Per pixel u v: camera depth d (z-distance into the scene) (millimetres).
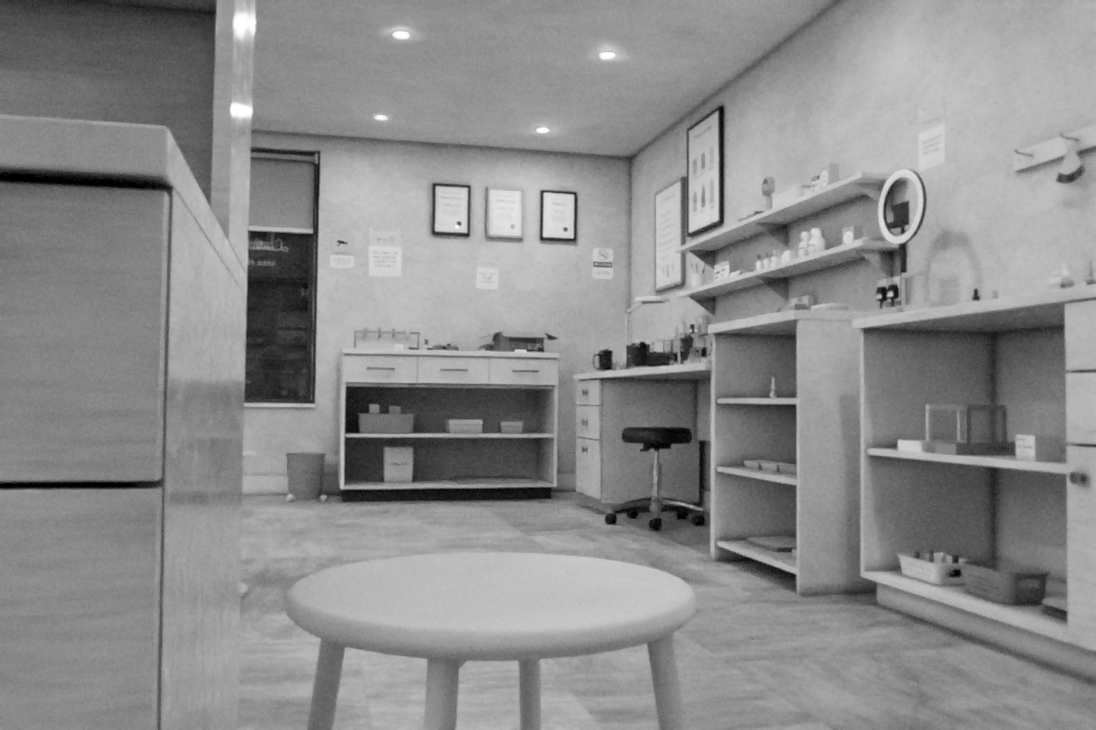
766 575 3294
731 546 3459
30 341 531
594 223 6460
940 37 3286
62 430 533
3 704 520
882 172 3618
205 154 1176
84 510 534
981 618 2388
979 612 2324
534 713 866
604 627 604
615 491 5066
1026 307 2186
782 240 4339
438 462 6108
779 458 3665
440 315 6186
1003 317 2441
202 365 737
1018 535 2834
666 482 5137
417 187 6181
